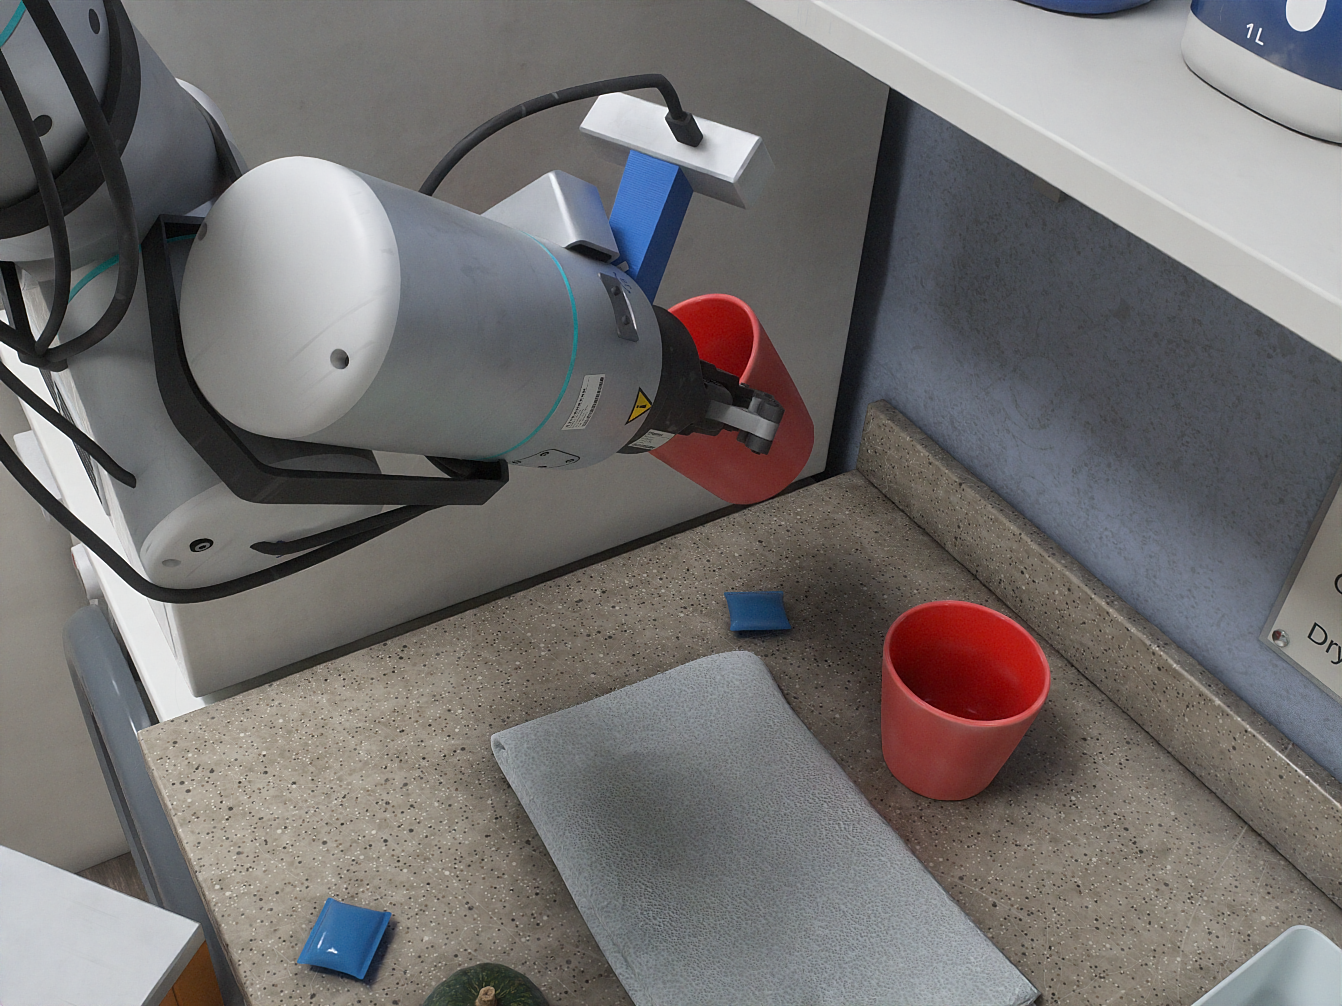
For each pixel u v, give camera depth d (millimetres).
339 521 557
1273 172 538
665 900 812
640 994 784
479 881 841
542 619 1016
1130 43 635
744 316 819
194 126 536
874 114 978
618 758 894
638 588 1048
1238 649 894
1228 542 875
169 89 499
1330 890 861
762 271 1010
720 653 972
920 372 1091
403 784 893
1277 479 828
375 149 784
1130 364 901
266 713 932
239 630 939
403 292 460
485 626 1007
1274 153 552
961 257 1009
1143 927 843
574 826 849
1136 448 918
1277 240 495
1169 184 524
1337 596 810
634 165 631
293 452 518
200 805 870
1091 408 943
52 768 1740
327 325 456
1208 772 923
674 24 844
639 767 890
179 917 783
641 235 629
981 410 1042
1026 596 1031
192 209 551
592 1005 782
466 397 506
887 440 1122
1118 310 895
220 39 701
